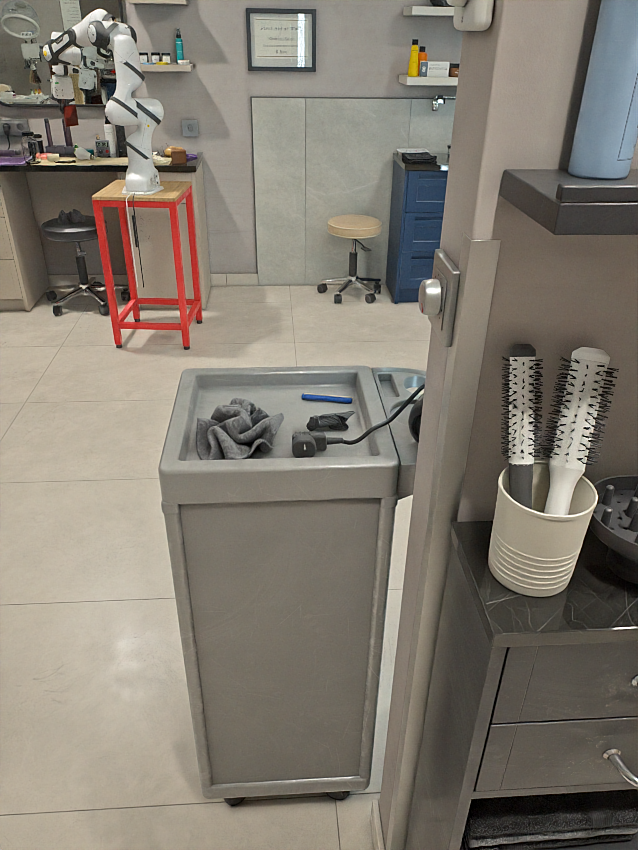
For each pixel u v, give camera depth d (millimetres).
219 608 1072
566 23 540
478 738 735
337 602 1083
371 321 3745
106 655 1737
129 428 2716
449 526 807
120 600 1904
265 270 4187
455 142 674
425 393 835
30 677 1676
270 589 1057
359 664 1165
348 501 976
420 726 1010
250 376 1186
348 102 3722
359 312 3861
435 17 3547
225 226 4039
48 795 1420
